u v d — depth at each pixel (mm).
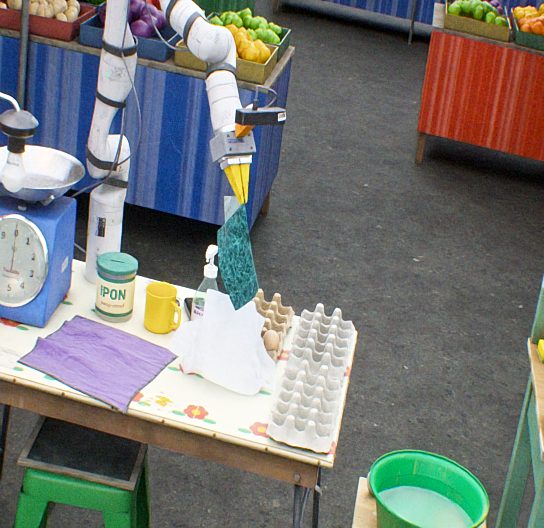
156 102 4649
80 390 2322
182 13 2385
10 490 3203
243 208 2326
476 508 2497
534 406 2538
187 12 2381
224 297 2419
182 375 2457
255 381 2432
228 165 2315
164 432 2346
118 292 2593
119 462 2575
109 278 2581
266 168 5000
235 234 2337
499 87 6441
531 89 6409
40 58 4683
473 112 6515
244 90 4563
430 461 2606
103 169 2668
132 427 2357
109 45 2547
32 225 2500
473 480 2549
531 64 6364
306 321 2732
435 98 6532
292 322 2785
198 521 3236
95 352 2476
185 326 2442
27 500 2499
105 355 2470
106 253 2647
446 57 6445
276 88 4886
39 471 2500
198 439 2336
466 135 6566
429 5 9694
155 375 2432
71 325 2541
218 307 2406
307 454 2262
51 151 2673
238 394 2427
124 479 2520
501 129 6515
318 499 2896
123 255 2654
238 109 2224
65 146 4787
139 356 2486
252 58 4586
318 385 2437
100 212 2719
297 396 2352
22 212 2516
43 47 4665
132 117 4689
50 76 4700
